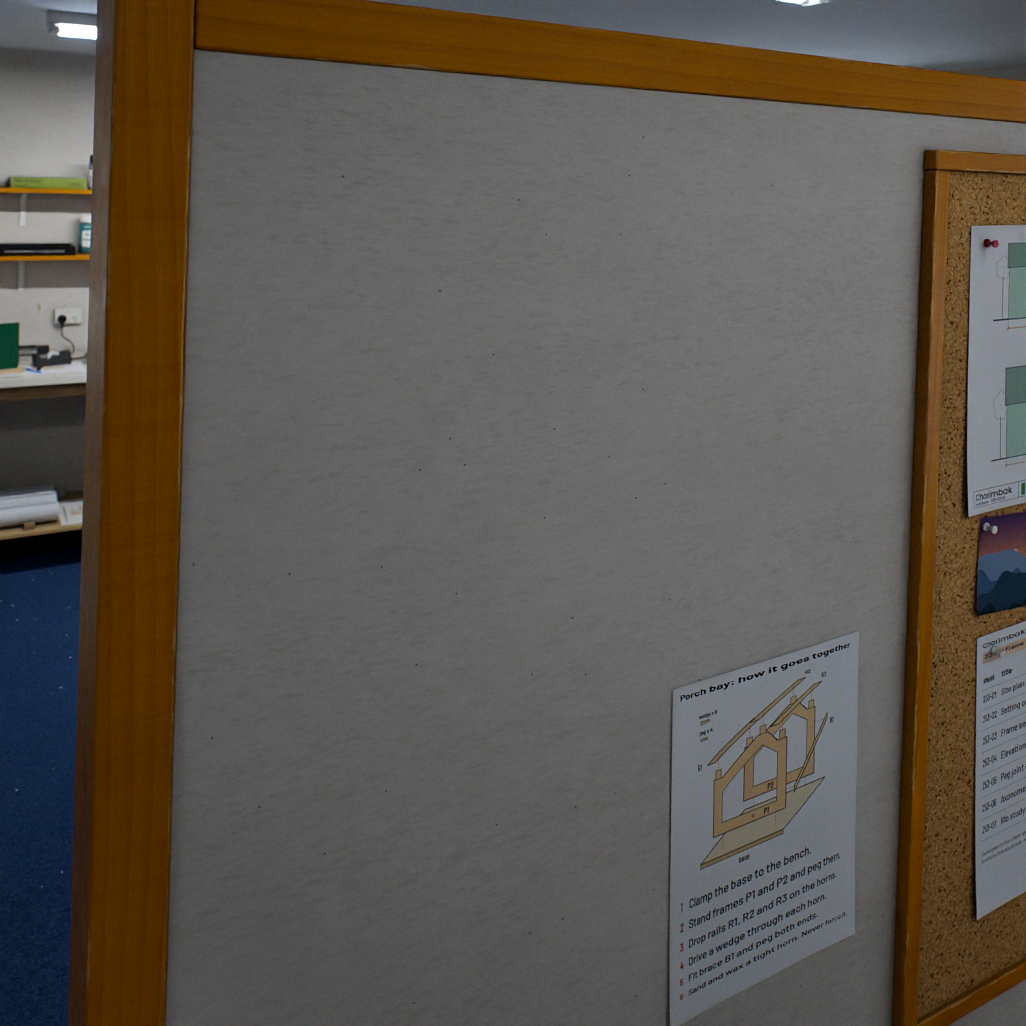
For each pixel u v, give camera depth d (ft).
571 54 2.818
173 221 2.296
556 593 2.856
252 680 2.428
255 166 2.398
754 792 3.249
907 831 3.576
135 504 2.272
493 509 2.747
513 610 2.787
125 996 2.290
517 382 2.774
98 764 2.248
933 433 3.565
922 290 3.574
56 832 9.994
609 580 2.947
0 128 17.435
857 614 3.475
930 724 3.627
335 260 2.504
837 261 3.380
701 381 3.100
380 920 2.613
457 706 2.708
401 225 2.590
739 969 3.239
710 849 3.163
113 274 2.236
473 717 2.734
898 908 3.601
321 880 2.529
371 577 2.575
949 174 3.571
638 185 2.961
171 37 2.283
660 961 3.082
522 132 2.761
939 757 3.657
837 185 3.371
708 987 3.175
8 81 17.477
